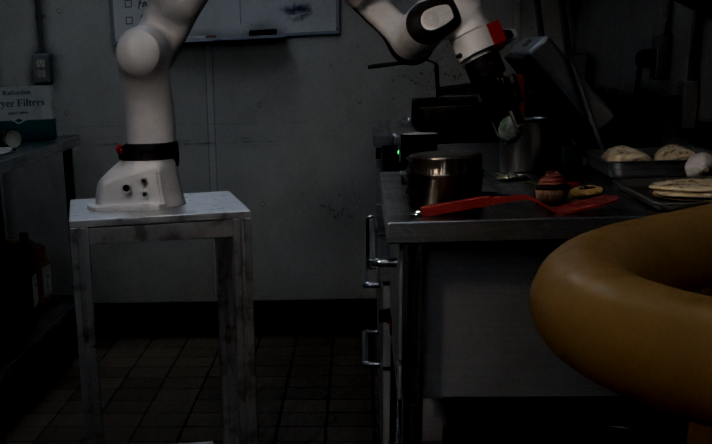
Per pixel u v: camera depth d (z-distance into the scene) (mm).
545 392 2275
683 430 3108
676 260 1064
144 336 5298
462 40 2504
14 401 4394
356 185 4969
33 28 4939
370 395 4258
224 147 4991
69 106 5022
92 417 2674
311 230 5054
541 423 3104
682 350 731
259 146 4971
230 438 3087
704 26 2919
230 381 3039
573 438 2836
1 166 3741
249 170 5008
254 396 2683
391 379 3059
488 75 2506
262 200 5041
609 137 3395
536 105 3394
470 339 2261
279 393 4338
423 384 2302
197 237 2562
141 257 5189
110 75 4959
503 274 2214
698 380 721
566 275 882
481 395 2293
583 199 2186
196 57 4890
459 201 2160
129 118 2629
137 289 5238
